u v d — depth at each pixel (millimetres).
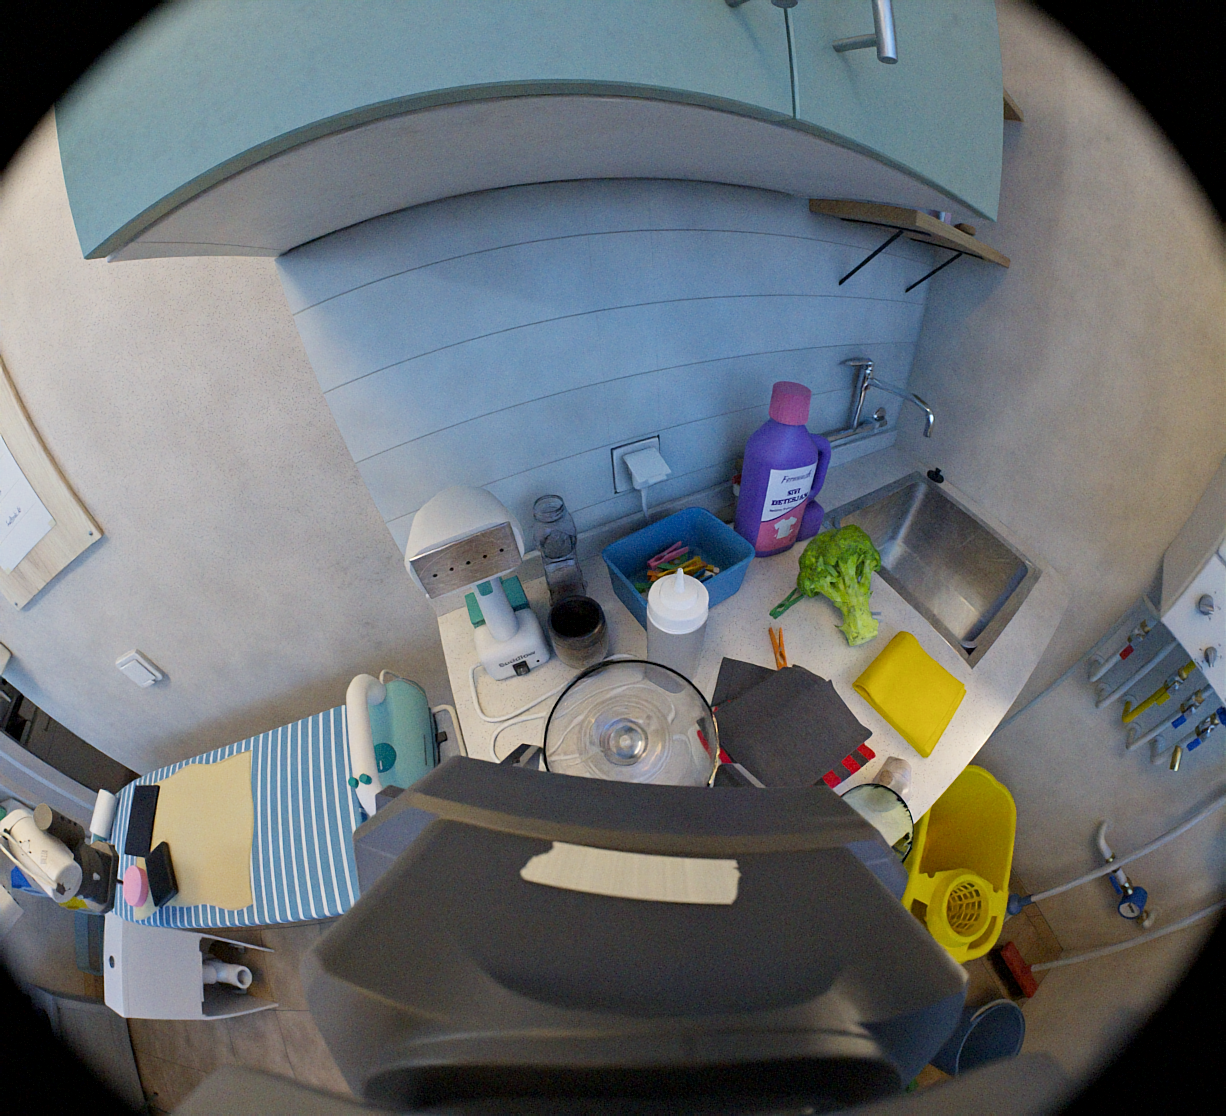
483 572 362
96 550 297
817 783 390
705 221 403
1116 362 278
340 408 394
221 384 306
